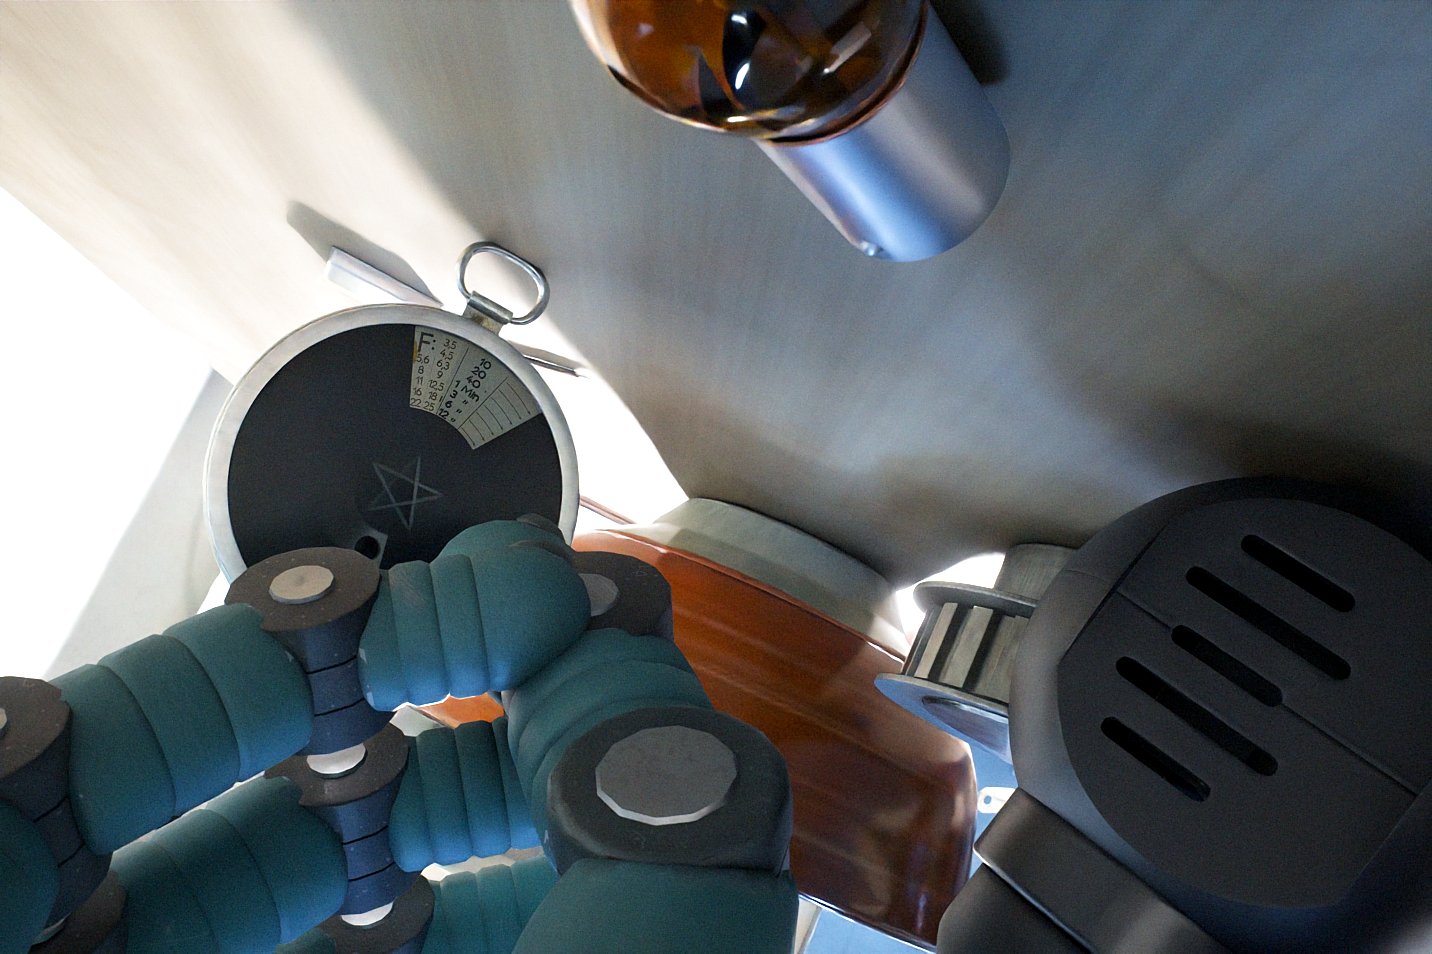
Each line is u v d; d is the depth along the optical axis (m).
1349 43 0.091
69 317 0.459
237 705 0.138
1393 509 0.151
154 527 0.596
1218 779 0.141
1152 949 0.141
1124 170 0.118
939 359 0.180
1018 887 0.148
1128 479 0.192
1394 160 0.101
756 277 0.181
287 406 0.202
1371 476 0.155
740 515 0.328
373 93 0.179
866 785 0.285
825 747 0.282
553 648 0.152
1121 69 0.104
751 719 0.279
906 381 0.194
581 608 0.154
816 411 0.227
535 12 0.137
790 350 0.203
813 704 0.285
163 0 0.180
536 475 0.217
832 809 0.279
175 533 0.620
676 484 0.343
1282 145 0.105
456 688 0.151
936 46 0.097
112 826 0.132
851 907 0.275
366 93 0.180
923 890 0.292
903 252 0.112
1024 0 0.102
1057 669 0.150
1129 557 0.150
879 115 0.095
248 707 0.139
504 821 0.160
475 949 0.169
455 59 0.157
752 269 0.179
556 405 0.217
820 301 0.179
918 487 0.244
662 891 0.119
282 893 0.149
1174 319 0.140
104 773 0.130
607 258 0.200
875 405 0.210
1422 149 0.098
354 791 0.155
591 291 0.219
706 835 0.126
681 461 0.314
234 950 0.146
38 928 0.123
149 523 0.589
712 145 0.149
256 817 0.151
